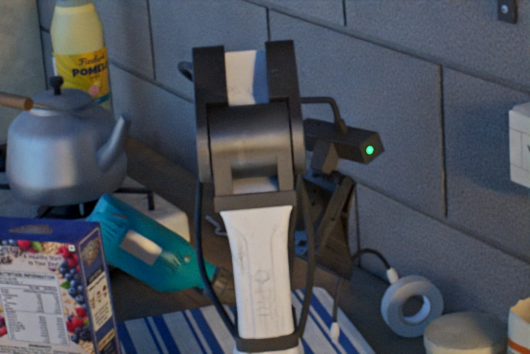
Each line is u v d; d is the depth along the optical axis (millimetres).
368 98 1773
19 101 1805
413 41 1663
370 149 1511
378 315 1725
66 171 1851
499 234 1591
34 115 1874
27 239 1497
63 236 1496
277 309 1209
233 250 1190
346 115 1827
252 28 2002
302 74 1904
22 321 1531
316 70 1870
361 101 1789
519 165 1457
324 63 1849
